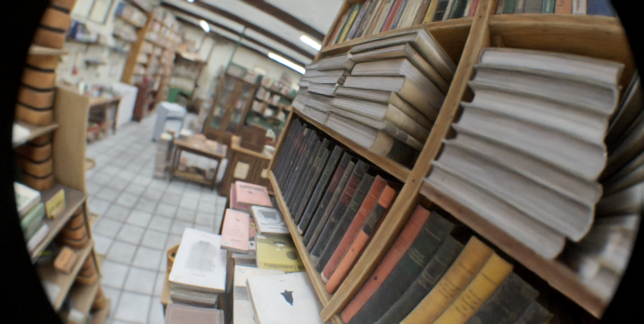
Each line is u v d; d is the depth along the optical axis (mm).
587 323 86
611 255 51
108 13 1817
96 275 614
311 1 1996
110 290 831
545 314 97
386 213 344
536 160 133
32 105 267
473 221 198
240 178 3068
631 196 56
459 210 218
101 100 1954
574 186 98
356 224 380
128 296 906
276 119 5036
